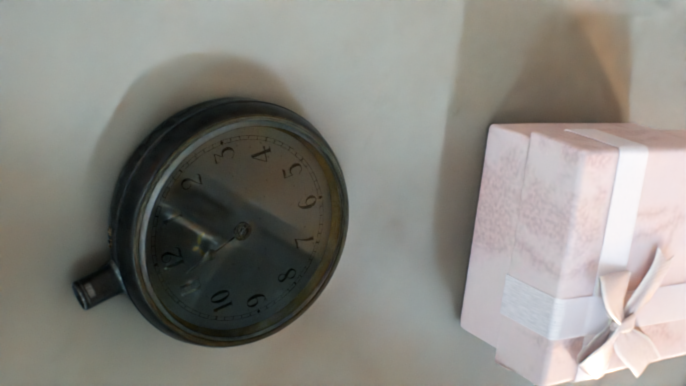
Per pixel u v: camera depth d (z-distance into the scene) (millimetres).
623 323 227
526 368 228
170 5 190
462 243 244
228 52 199
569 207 215
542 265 223
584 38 248
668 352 246
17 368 192
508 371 265
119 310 201
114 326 201
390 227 231
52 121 184
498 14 232
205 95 199
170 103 195
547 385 225
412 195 232
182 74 195
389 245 233
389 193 229
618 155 217
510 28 235
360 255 229
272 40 203
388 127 224
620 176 218
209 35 196
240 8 198
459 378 256
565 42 245
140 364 207
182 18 192
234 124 190
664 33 263
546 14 240
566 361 226
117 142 192
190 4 192
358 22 213
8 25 175
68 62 182
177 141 186
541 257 223
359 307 233
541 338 224
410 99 225
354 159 221
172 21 191
